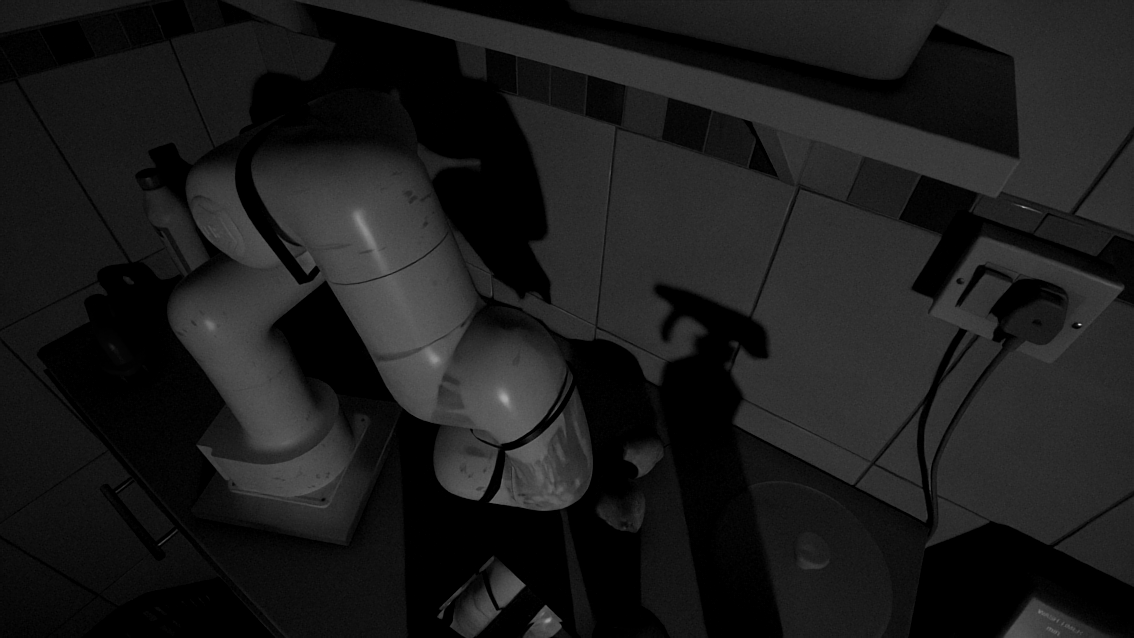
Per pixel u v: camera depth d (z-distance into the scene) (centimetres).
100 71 67.7
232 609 126.0
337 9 39.3
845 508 62.7
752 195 51.5
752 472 66.5
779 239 52.8
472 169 72.4
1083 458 46.9
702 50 29.3
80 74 66.0
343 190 24.8
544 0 36.2
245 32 81.5
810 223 49.7
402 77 69.6
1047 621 48.9
